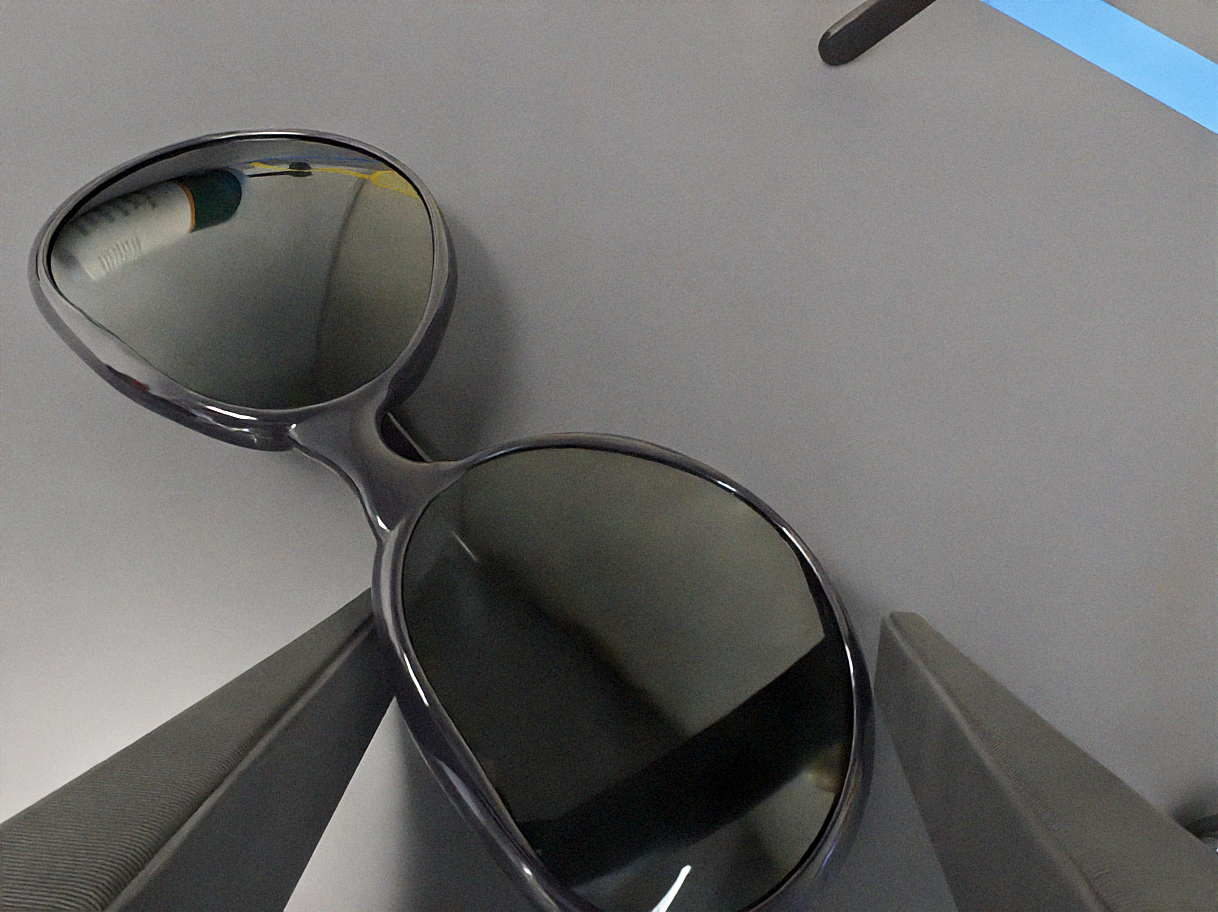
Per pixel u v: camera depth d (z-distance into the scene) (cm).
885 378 14.3
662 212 15.1
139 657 11.9
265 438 10.2
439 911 11.1
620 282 14.6
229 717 7.6
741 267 14.8
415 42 16.2
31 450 12.9
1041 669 12.7
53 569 12.3
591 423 13.6
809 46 16.8
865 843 11.7
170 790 6.4
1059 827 6.4
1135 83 17.0
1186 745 12.4
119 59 15.6
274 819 7.4
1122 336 14.9
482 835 8.9
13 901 5.1
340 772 9.1
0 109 15.0
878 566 13.1
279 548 12.6
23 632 11.9
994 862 7.1
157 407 10.3
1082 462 14.0
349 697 9.3
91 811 6.1
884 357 14.4
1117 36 17.5
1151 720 12.5
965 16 17.4
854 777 10.4
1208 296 15.3
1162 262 15.5
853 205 15.5
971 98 16.6
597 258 14.7
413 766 11.7
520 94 15.9
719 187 15.4
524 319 14.2
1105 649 12.9
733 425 13.8
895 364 14.4
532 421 13.6
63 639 11.9
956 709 8.5
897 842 11.7
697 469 11.1
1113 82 17.0
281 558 12.5
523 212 15.0
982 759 7.6
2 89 15.2
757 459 13.6
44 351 13.5
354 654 9.4
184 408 10.2
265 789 7.2
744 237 15.1
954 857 8.1
